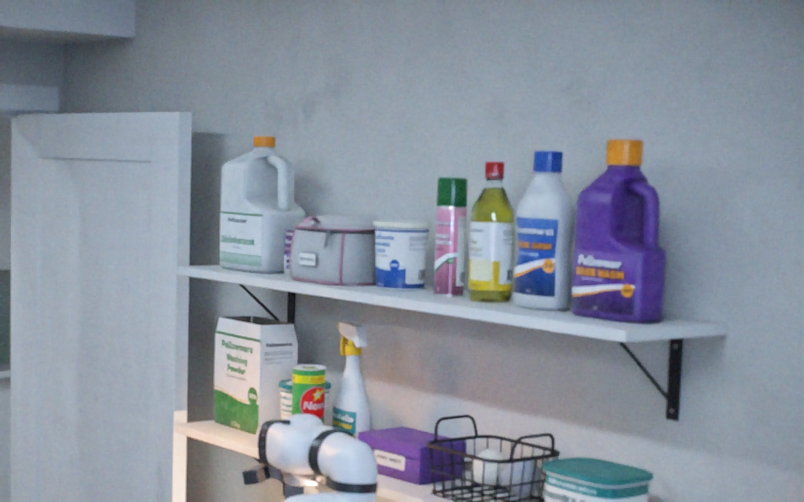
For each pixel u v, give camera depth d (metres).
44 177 3.934
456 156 2.837
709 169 2.362
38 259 3.977
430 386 2.931
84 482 3.838
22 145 4.012
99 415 3.754
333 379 3.185
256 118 3.369
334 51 3.125
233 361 3.204
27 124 3.982
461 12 2.806
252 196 3.102
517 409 2.738
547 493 2.432
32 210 3.983
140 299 3.559
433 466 2.652
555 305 2.454
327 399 3.053
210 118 3.522
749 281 2.311
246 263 3.096
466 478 2.781
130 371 3.616
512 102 2.709
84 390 3.812
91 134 3.698
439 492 2.636
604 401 2.565
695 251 2.392
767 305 2.286
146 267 3.529
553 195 2.447
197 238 3.595
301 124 3.232
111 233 3.657
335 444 2.435
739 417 2.339
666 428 2.458
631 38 2.477
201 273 3.133
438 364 2.909
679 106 2.403
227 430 3.196
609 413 2.557
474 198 2.803
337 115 3.128
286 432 2.517
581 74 2.570
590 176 2.565
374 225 2.772
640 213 2.344
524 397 2.722
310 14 3.186
